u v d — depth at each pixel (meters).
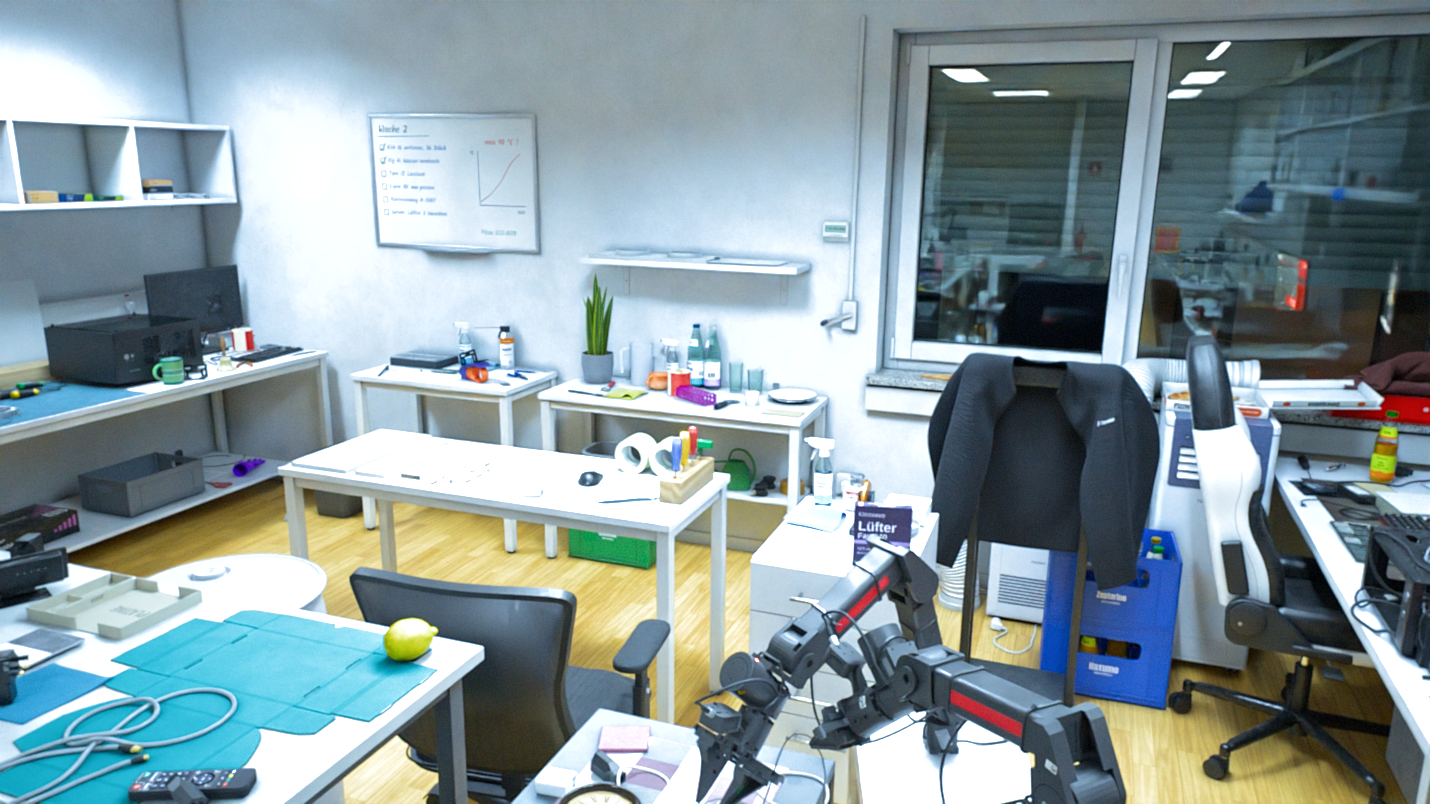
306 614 2.056
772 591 2.643
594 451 4.617
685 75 4.247
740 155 4.238
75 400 4.071
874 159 4.047
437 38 4.622
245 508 5.107
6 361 4.358
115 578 2.185
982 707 1.164
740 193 4.275
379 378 4.588
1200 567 3.494
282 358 4.983
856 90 4.013
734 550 4.637
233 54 5.042
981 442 3.079
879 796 1.639
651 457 3.198
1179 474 3.454
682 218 4.392
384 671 1.826
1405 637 2.161
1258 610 2.789
